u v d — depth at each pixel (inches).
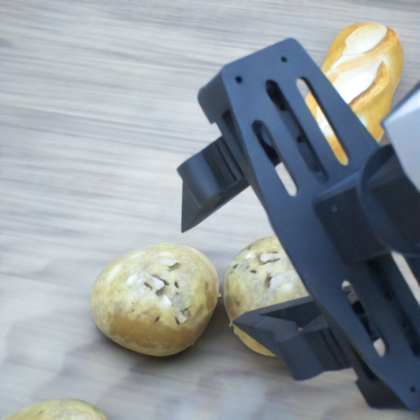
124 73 24.55
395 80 22.01
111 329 15.80
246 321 13.24
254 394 16.17
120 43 25.77
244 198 20.30
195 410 15.98
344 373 16.42
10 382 16.68
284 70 10.25
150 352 15.90
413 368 9.94
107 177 21.14
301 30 25.78
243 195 20.38
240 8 26.95
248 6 27.01
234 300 15.93
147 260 16.08
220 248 19.10
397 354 9.87
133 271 15.87
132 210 20.19
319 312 12.44
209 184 10.98
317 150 10.15
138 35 26.06
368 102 19.92
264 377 16.45
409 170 7.88
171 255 16.25
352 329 9.62
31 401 16.32
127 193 20.65
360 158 10.50
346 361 10.47
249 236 19.34
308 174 9.96
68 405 13.95
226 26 26.18
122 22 26.69
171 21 26.58
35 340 17.42
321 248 9.73
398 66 22.05
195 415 15.90
